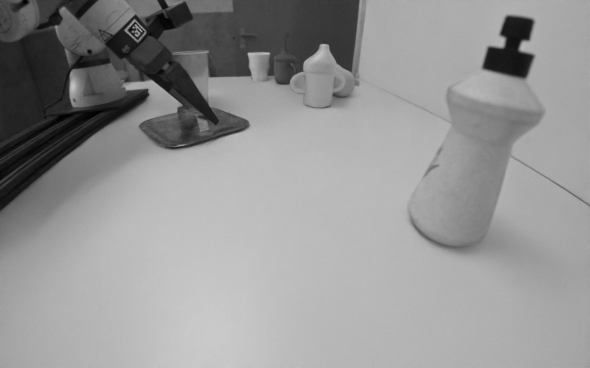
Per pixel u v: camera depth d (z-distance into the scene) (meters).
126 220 0.212
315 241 0.199
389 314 0.145
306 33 1.801
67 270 0.160
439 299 0.152
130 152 0.334
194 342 0.127
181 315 0.141
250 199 0.246
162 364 0.115
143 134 0.393
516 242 0.195
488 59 0.139
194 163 0.308
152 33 0.312
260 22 1.717
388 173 0.298
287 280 0.167
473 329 0.132
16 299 0.133
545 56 0.282
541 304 0.141
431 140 0.400
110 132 0.404
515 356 0.115
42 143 0.341
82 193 0.245
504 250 0.188
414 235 0.206
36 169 0.268
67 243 0.182
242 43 1.777
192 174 0.285
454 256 0.184
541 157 0.310
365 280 0.167
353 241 0.200
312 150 0.348
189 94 0.332
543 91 0.295
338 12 1.741
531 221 0.220
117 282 0.156
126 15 0.269
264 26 1.736
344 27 1.807
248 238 0.200
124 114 0.496
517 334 0.126
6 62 1.445
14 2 0.145
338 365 0.120
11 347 0.106
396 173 0.298
